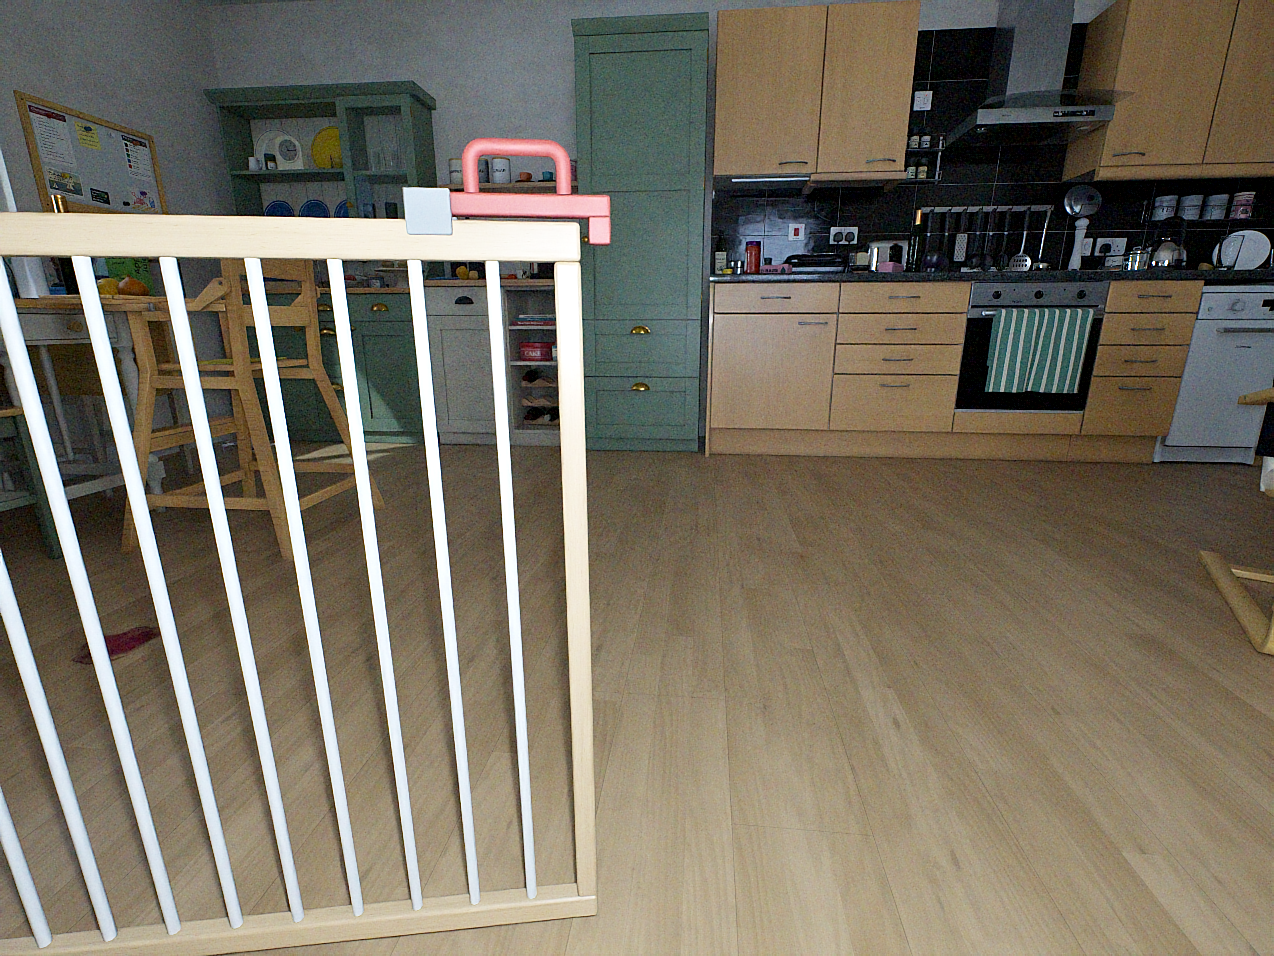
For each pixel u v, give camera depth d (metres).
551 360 3.293
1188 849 0.786
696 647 1.274
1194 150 2.740
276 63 3.346
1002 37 2.876
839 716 1.051
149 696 1.106
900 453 3.046
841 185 3.182
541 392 3.651
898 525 2.040
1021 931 0.680
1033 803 0.861
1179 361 2.738
